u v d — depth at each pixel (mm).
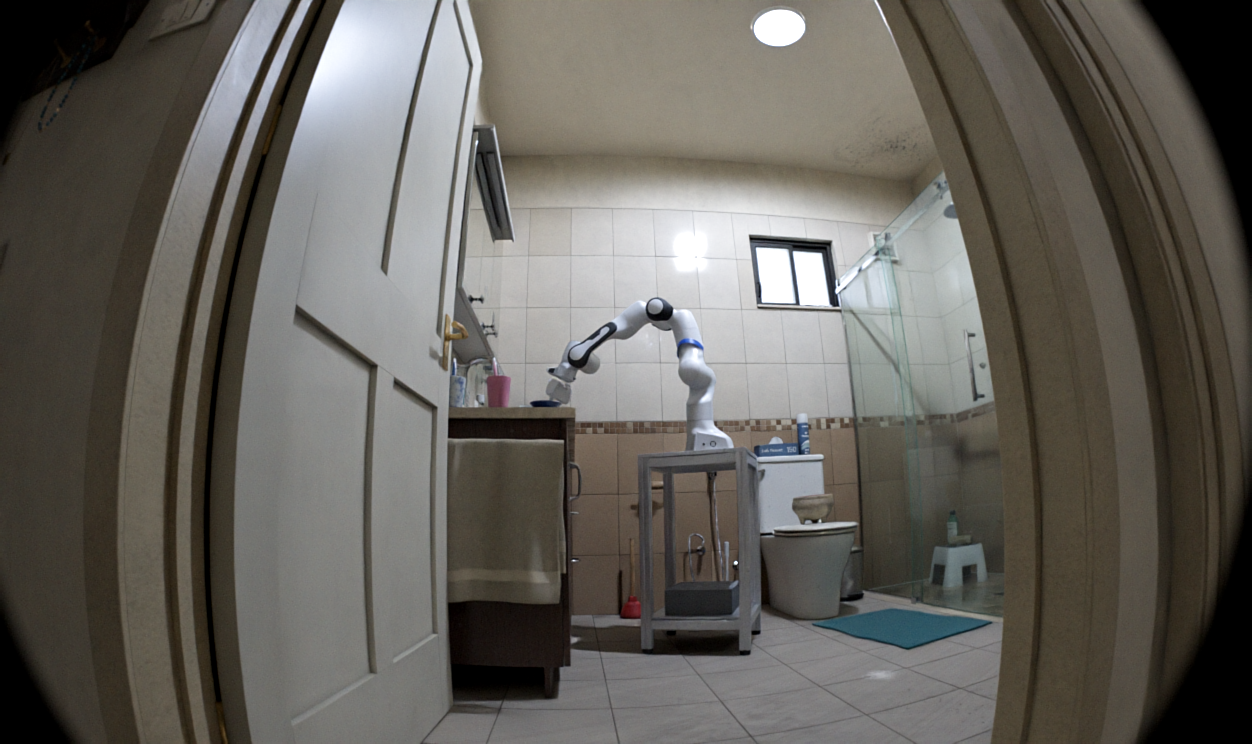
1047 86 597
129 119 494
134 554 398
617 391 3260
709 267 3476
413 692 1068
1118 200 532
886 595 2743
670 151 3596
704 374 2334
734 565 3055
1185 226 484
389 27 980
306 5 662
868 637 1894
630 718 1312
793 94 2961
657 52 2684
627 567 3033
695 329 2441
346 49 779
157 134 488
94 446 390
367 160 966
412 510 1241
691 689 1547
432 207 1416
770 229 3570
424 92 1230
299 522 723
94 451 389
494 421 1672
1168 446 470
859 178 3742
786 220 3596
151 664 385
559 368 2623
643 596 2091
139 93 505
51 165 476
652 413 3242
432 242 1430
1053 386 513
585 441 3184
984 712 957
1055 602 470
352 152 894
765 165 3702
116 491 383
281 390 674
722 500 3148
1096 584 414
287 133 663
